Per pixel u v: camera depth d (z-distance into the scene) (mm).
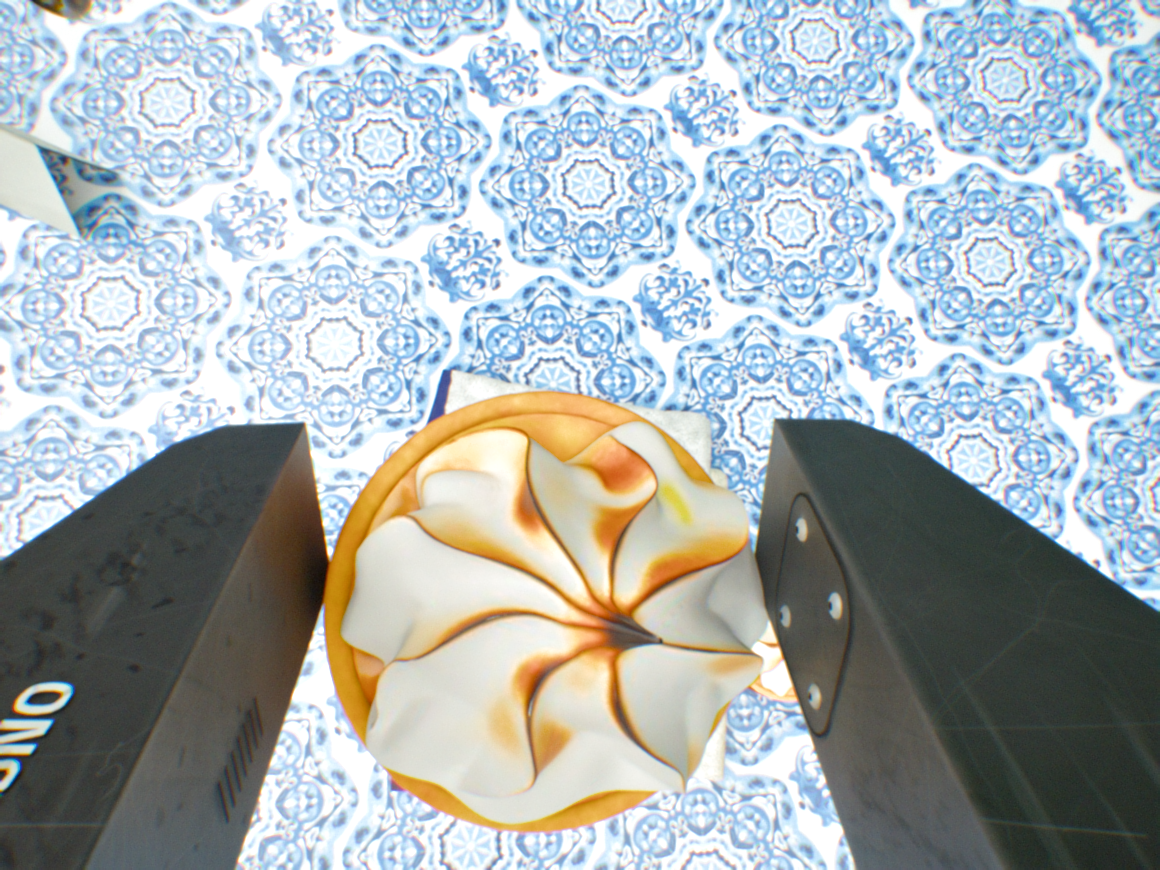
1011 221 481
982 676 70
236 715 82
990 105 493
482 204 458
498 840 404
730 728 421
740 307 459
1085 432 463
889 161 481
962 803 61
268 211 448
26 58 452
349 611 103
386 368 438
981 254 476
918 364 462
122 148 447
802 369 456
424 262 450
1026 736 65
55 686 68
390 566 100
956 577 82
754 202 471
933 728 65
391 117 462
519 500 100
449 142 462
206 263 440
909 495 94
